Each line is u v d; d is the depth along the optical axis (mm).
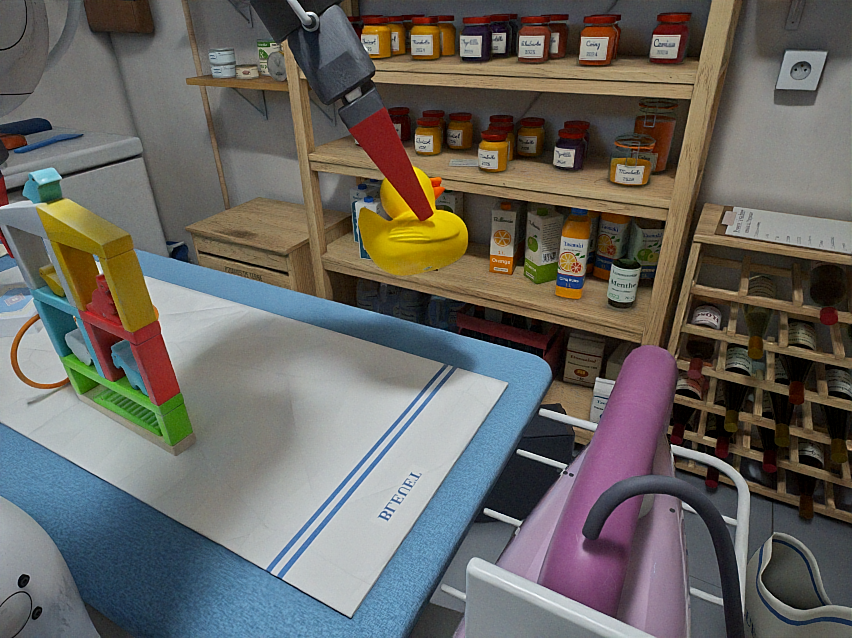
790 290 1491
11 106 186
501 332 1705
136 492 409
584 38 1198
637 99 1462
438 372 528
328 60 347
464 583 1350
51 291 439
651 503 309
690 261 1328
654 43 1208
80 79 2243
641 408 285
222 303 657
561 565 218
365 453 438
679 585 286
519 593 206
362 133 364
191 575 352
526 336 1665
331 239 1980
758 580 958
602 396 1585
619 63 1269
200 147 2344
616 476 241
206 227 1963
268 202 2188
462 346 572
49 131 1942
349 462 430
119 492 413
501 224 1599
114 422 478
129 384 439
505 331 1696
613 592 213
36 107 2126
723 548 212
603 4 1403
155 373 404
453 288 1623
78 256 395
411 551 363
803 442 1569
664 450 360
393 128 366
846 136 1287
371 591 339
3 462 442
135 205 1875
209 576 351
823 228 1292
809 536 1443
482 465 428
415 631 426
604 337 1825
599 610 210
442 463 426
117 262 359
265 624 323
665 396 305
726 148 1414
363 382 518
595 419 1633
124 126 2446
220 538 372
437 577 354
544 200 1371
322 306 653
